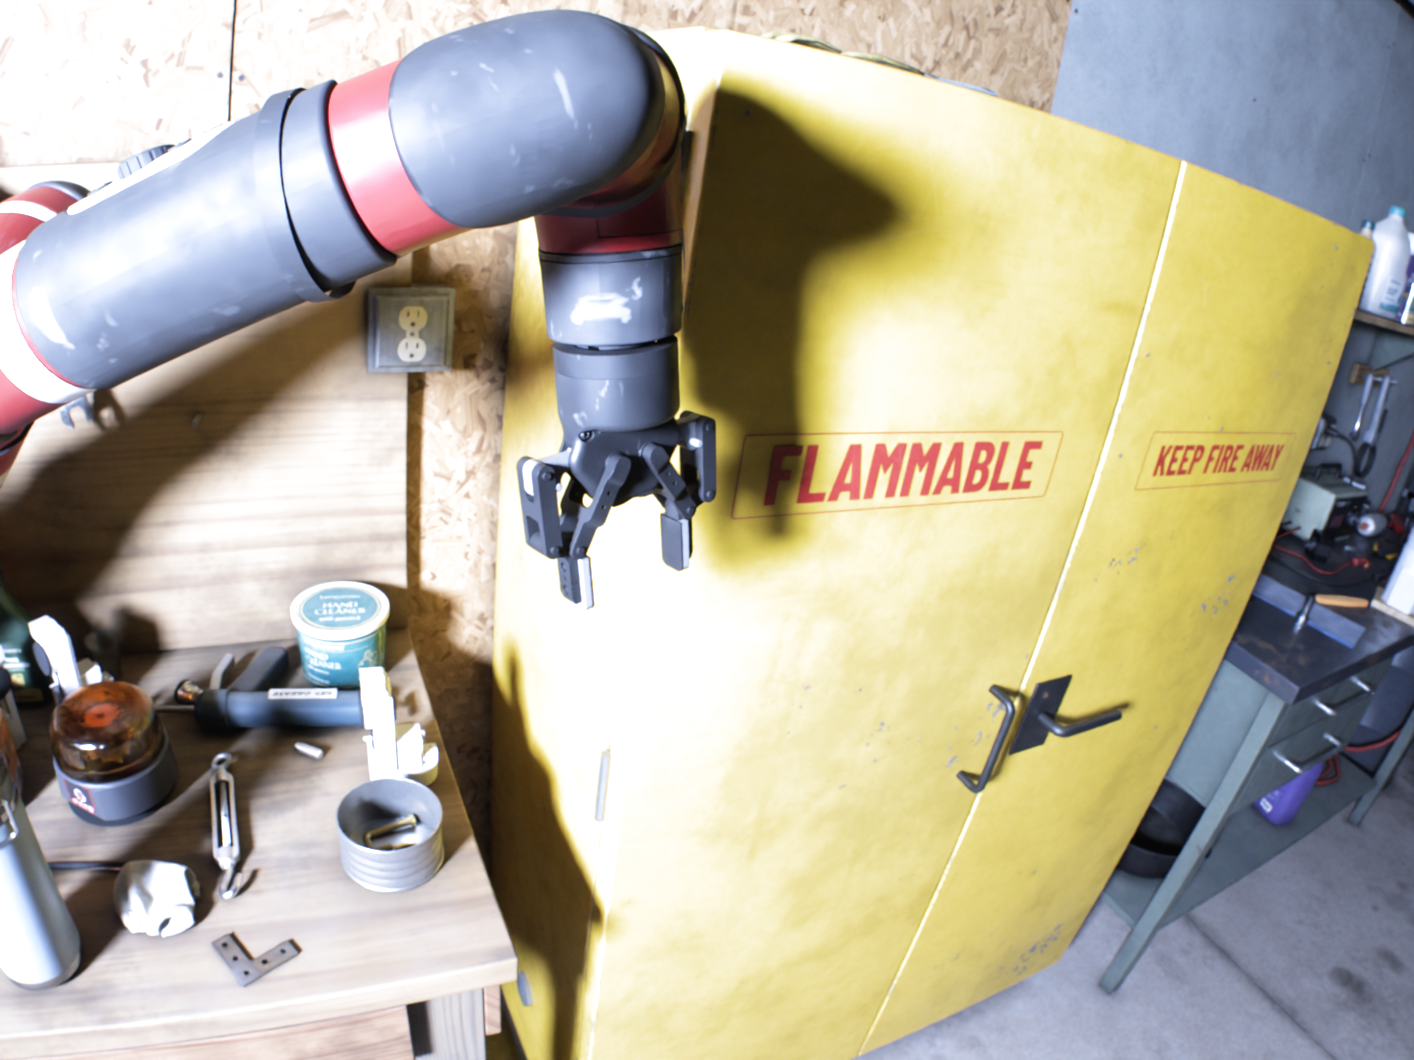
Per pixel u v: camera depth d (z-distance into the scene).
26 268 0.334
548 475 0.502
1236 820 2.085
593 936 0.981
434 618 1.260
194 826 0.814
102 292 0.333
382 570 1.156
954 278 0.737
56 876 0.708
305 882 0.785
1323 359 1.091
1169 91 1.401
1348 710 1.657
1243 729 1.501
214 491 1.004
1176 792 2.060
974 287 0.751
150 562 1.002
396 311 0.989
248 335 0.942
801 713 0.909
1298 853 2.229
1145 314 0.872
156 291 0.336
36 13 0.696
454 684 1.327
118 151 0.807
